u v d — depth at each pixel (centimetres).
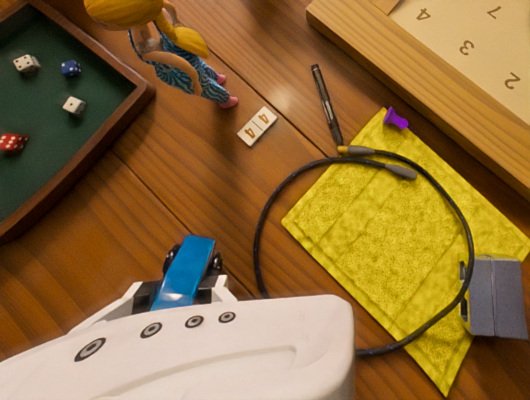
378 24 52.6
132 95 48.1
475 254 46.1
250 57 54.6
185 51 37.5
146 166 48.9
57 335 43.4
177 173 48.9
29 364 18.8
